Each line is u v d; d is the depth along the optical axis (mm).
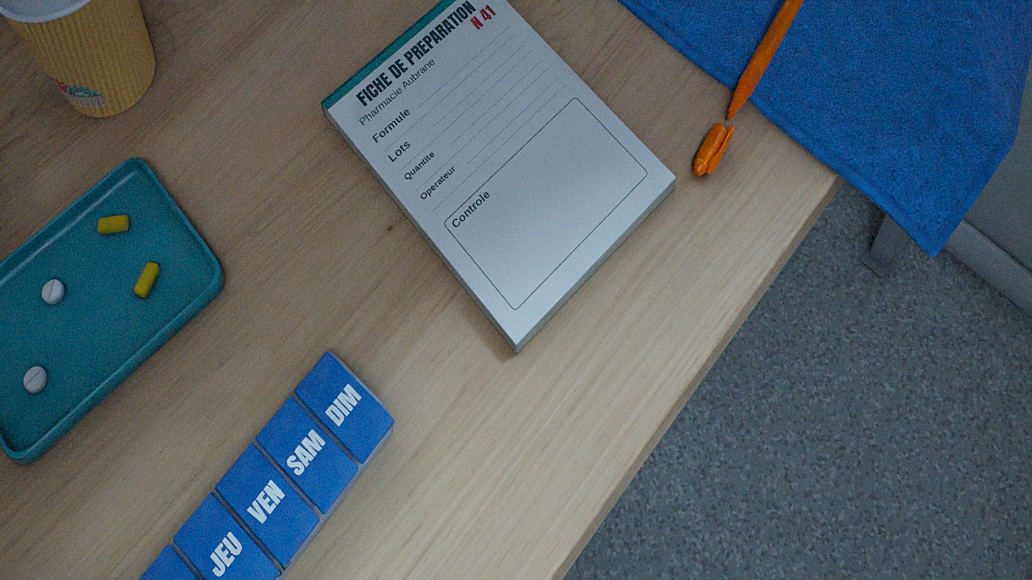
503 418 569
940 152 636
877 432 1500
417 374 583
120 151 658
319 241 625
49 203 642
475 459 559
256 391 581
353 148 651
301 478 528
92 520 550
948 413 1511
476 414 571
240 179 647
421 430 567
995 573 1406
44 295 602
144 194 639
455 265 602
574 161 633
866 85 662
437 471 556
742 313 604
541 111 651
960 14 685
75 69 627
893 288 1606
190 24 705
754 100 659
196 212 636
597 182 626
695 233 620
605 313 597
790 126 649
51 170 653
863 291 1605
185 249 621
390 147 642
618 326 593
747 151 647
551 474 554
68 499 555
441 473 556
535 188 625
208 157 655
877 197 625
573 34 694
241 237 627
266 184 644
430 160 636
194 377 586
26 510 553
